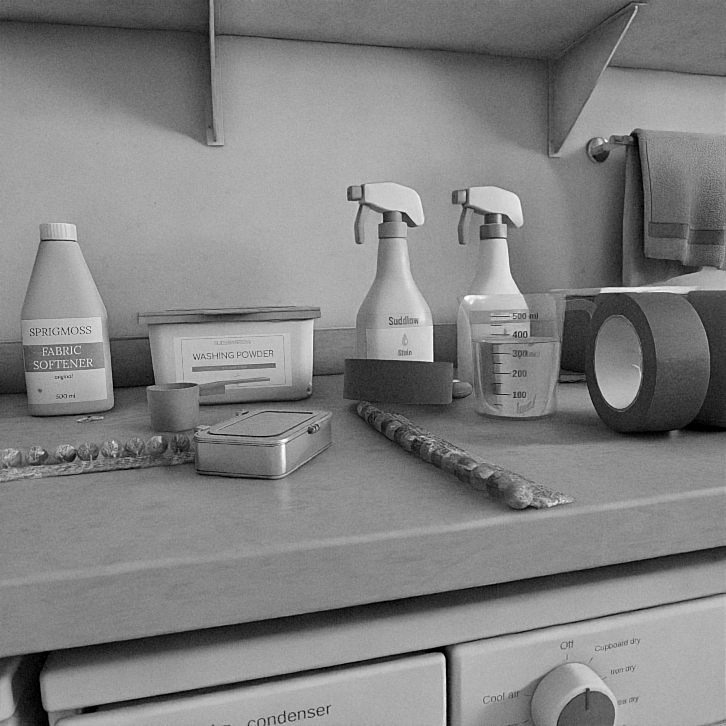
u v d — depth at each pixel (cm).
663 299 46.0
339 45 88.1
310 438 43.4
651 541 33.7
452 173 94.5
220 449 39.8
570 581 36.8
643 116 101.8
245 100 85.7
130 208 83.5
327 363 91.2
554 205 99.5
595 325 52.4
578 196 100.4
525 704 35.6
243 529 30.6
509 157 96.6
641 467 39.3
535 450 44.4
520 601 35.1
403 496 35.0
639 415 45.7
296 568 28.6
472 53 93.2
